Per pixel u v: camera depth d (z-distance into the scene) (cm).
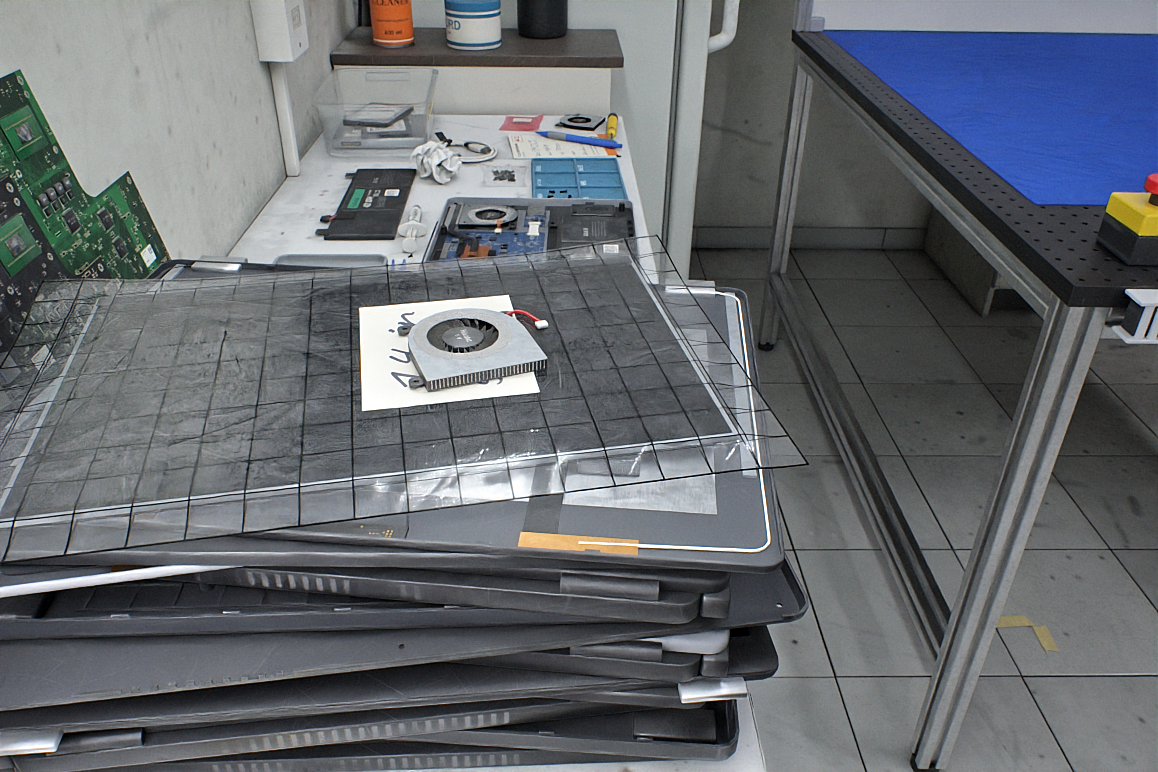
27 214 57.5
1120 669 147.4
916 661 148.3
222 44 96.9
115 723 39.0
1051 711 140.2
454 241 98.9
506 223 103.0
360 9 159.8
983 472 192.2
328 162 125.1
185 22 87.3
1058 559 169.5
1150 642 152.4
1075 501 184.3
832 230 290.2
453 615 38.8
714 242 291.7
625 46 165.2
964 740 135.5
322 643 39.5
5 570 37.1
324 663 38.6
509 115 146.4
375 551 36.7
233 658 38.7
